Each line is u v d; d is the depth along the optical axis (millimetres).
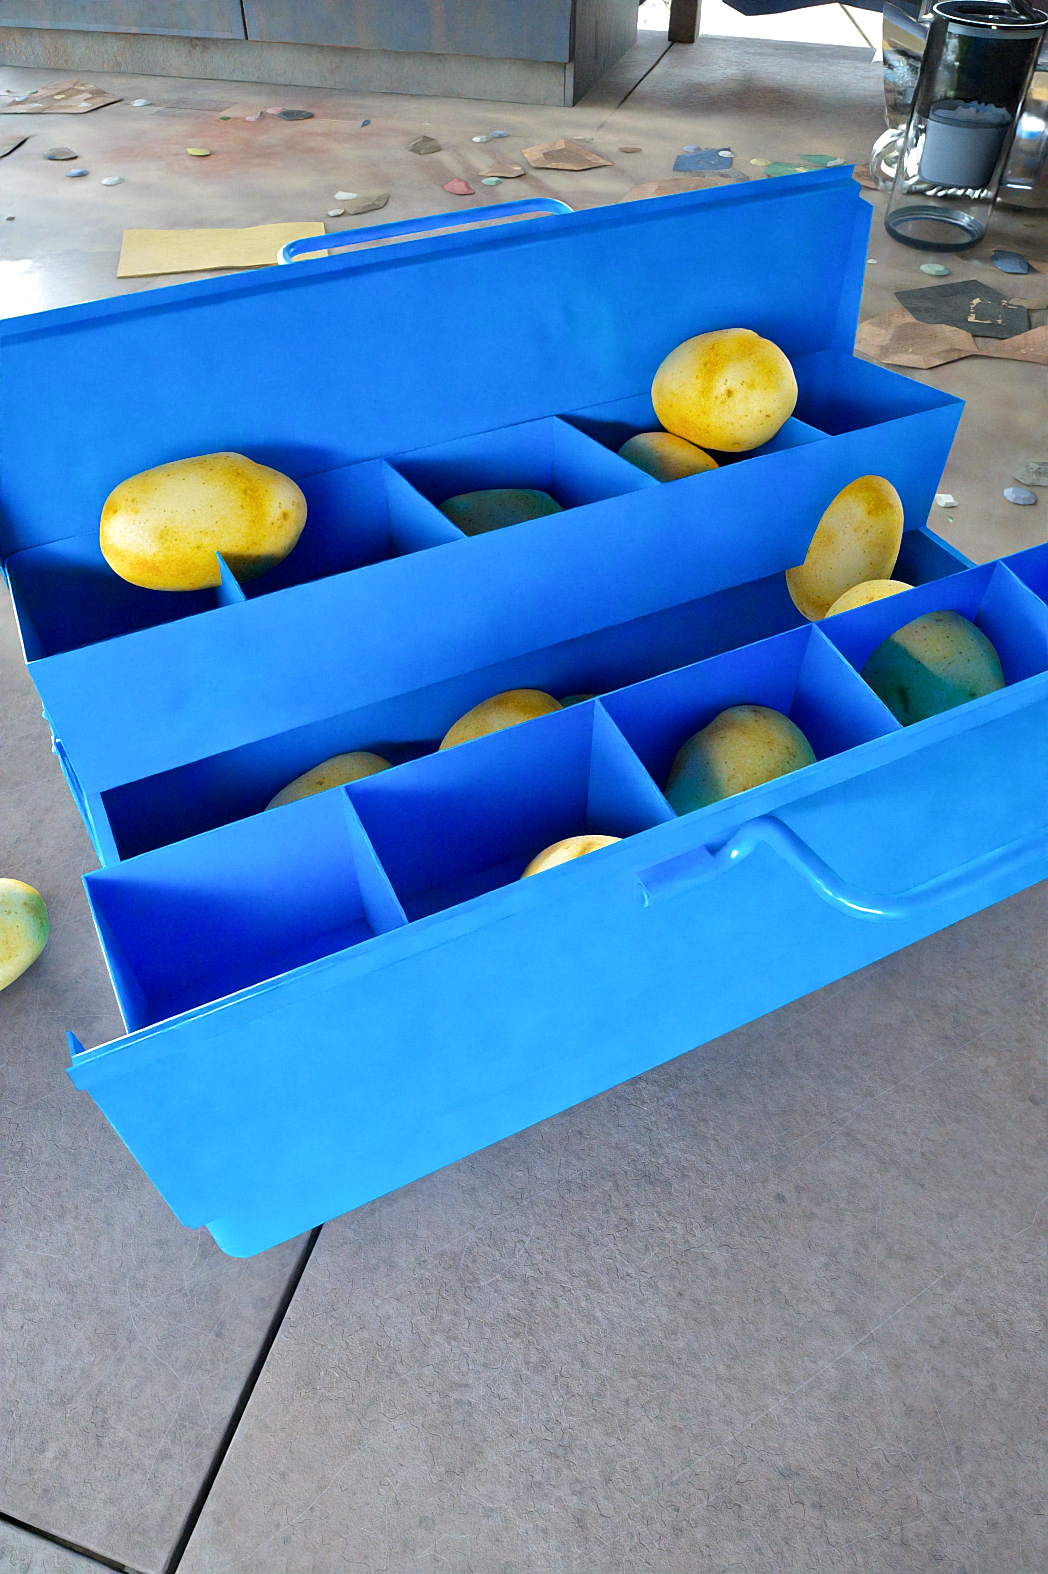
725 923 302
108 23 1633
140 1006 350
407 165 1369
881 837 310
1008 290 1100
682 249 527
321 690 471
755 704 430
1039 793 345
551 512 544
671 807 390
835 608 468
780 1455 385
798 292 577
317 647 453
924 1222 443
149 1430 390
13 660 691
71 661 403
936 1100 481
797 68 1716
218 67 1654
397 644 473
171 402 463
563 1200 450
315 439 506
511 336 517
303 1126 271
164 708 438
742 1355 409
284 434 497
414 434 528
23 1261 432
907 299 1078
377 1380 403
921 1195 451
